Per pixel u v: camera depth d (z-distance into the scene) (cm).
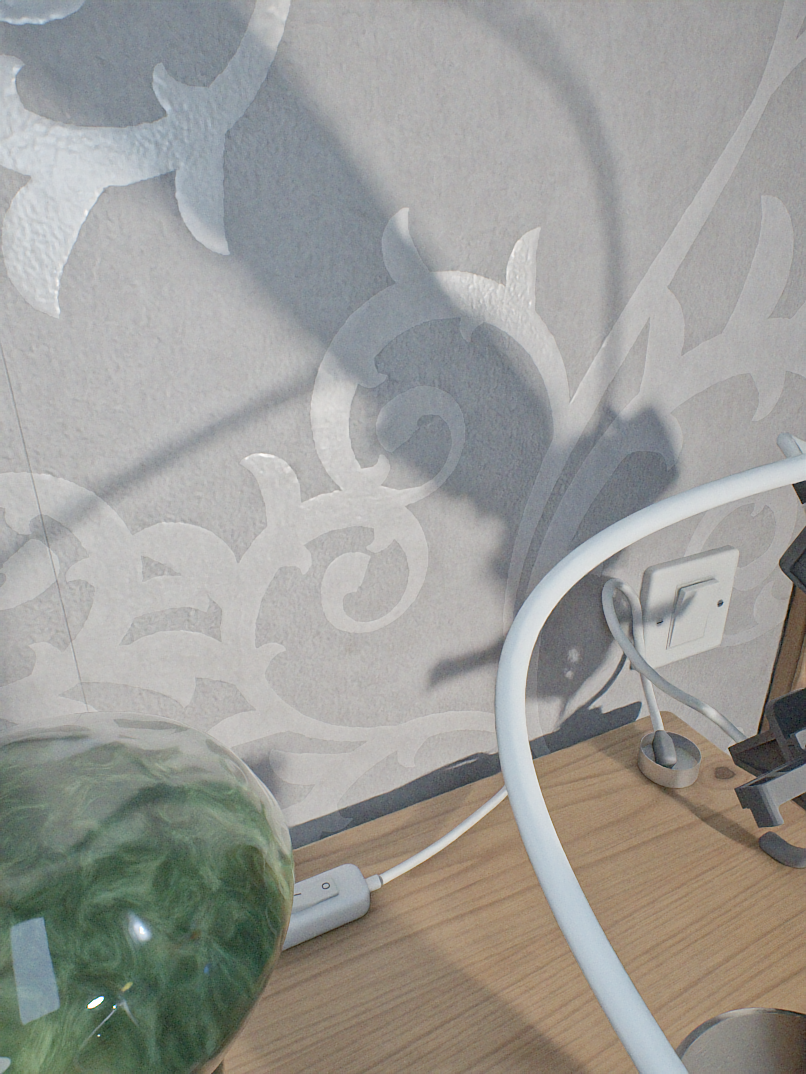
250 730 39.9
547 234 36.6
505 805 44.6
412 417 37.1
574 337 39.8
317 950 35.9
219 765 25.2
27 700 33.6
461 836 42.4
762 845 40.5
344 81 29.8
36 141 26.0
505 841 42.0
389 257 33.4
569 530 45.1
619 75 35.1
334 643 40.3
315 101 29.6
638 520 20.1
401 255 33.7
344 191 31.4
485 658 46.0
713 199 40.5
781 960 35.0
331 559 38.1
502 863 40.6
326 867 40.5
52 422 29.7
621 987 12.9
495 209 34.9
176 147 28.0
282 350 32.8
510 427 40.1
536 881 39.4
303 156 30.2
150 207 28.4
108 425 30.7
